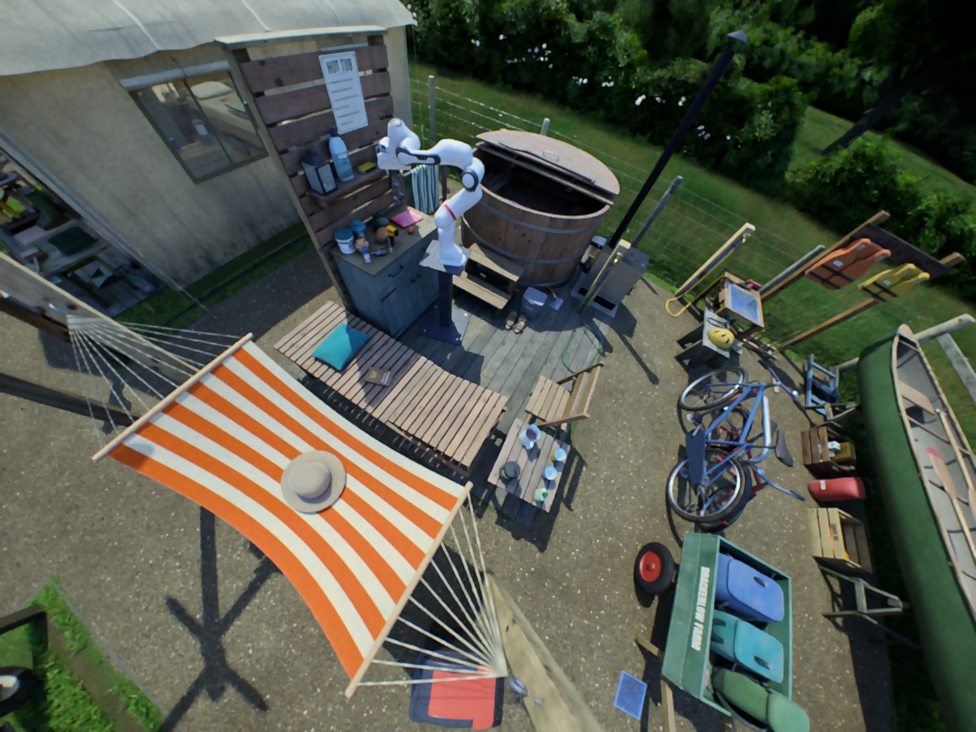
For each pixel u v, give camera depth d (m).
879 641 1.707
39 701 1.036
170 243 1.980
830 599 1.883
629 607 1.702
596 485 2.091
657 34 6.403
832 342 3.244
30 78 1.095
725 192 5.042
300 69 1.055
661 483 2.178
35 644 1.114
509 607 1.028
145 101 2.890
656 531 1.978
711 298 3.295
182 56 1.509
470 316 2.743
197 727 1.126
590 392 1.526
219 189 2.097
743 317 2.645
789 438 2.633
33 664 1.093
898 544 1.593
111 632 1.228
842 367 3.181
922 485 1.606
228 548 1.523
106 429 1.703
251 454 1.206
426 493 1.132
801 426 2.744
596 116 6.276
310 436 1.324
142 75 1.411
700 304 3.521
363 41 2.391
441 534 0.973
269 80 0.988
